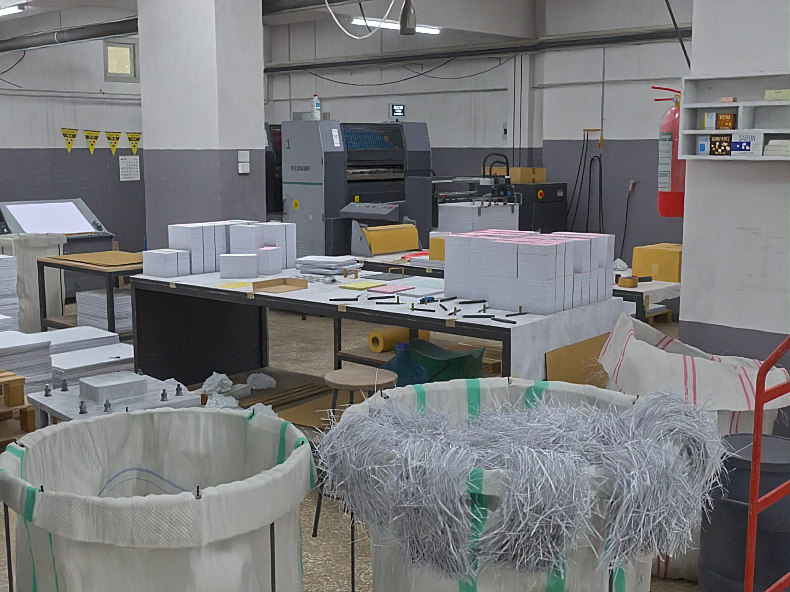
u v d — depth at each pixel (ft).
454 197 31.084
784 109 13.243
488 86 35.711
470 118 36.450
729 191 13.926
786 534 10.772
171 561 7.015
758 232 13.702
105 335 22.070
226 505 6.990
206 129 22.334
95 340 21.815
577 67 32.112
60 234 29.100
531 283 14.005
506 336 13.057
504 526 7.200
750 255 13.819
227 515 7.012
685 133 13.827
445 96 37.160
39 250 28.005
